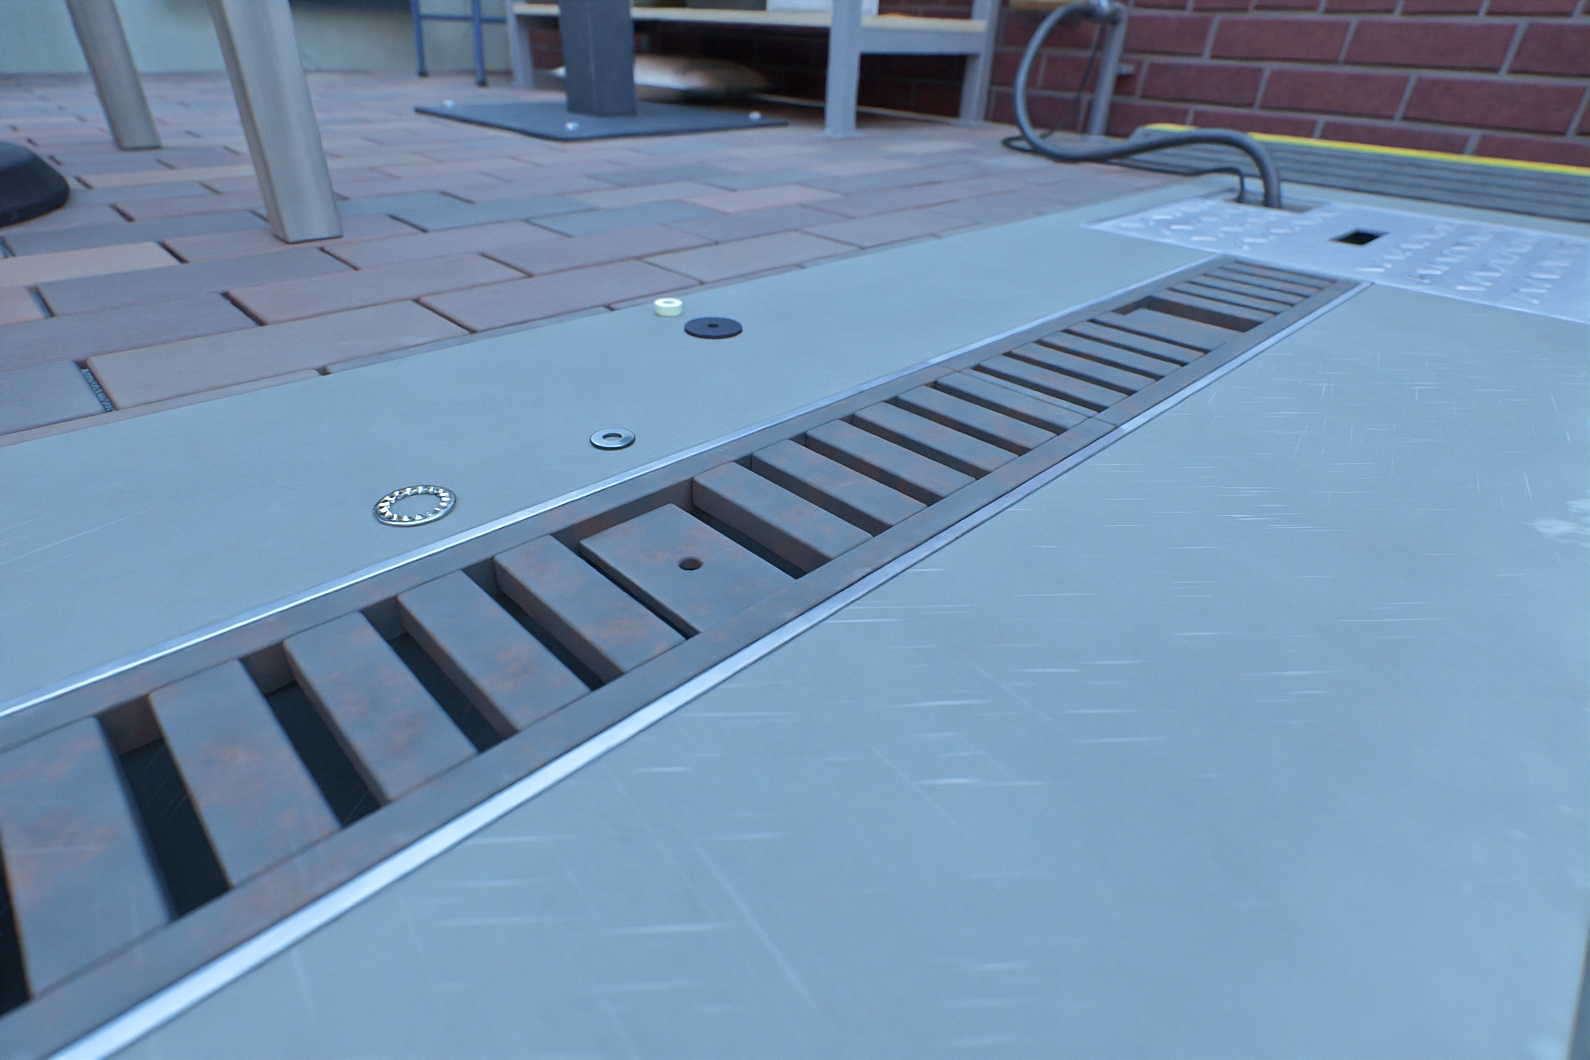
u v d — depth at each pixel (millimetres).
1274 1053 173
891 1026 175
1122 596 312
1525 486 402
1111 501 375
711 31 2379
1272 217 996
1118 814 224
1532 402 499
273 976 179
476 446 400
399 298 604
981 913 198
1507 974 189
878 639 285
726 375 491
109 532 325
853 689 263
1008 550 336
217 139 1251
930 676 269
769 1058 168
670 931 191
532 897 197
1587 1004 190
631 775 230
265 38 654
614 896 198
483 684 259
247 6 639
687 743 241
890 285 675
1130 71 1604
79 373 463
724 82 1968
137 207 832
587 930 191
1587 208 1036
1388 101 1357
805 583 312
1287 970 188
